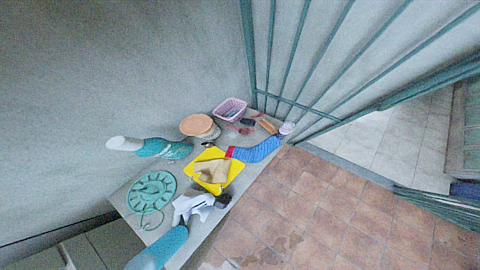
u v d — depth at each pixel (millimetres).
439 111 1359
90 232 357
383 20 209
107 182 369
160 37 238
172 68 293
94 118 244
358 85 335
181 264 303
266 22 308
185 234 321
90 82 208
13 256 303
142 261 224
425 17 185
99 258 316
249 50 378
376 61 265
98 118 249
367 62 276
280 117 798
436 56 215
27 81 164
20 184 226
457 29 180
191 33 274
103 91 228
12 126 178
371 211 910
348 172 1062
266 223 900
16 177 216
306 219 902
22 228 277
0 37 135
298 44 317
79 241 326
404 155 1119
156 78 281
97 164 310
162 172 422
